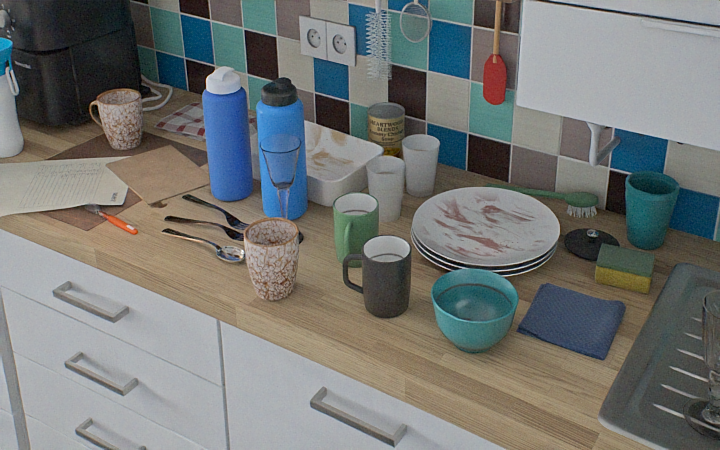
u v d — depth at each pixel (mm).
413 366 1246
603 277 1425
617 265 1412
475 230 1529
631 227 1525
